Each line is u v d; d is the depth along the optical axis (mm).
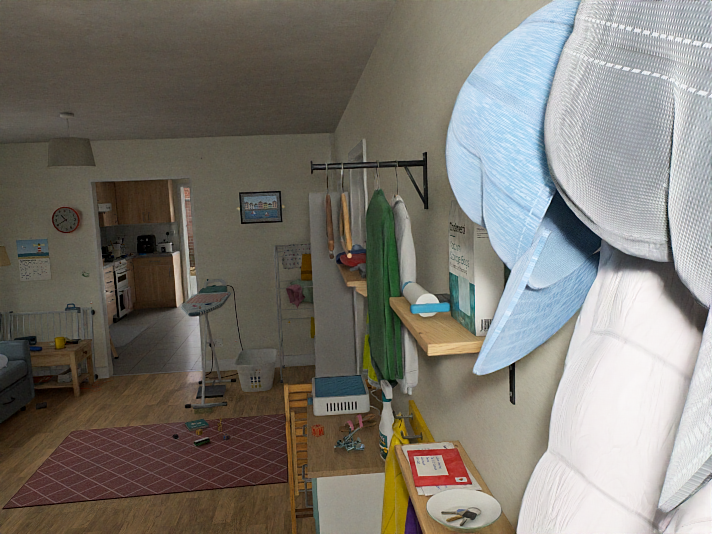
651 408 340
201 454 4221
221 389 5644
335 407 2518
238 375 6076
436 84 1422
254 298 6210
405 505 1825
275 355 5758
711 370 184
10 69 2685
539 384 865
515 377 966
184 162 5990
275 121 4953
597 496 355
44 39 2221
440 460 1255
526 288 422
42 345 5779
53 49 2369
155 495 3673
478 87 351
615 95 208
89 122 4554
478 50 1077
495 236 368
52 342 5888
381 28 2256
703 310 333
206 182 6031
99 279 6056
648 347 347
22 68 2675
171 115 4355
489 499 1061
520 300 423
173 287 9954
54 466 4123
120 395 5598
